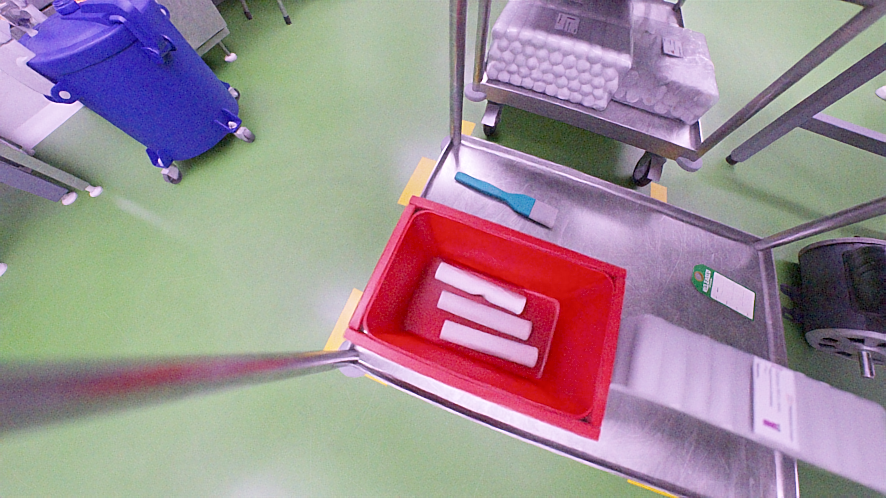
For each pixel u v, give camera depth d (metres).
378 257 0.636
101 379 0.085
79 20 0.436
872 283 0.420
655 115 0.608
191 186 0.730
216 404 0.496
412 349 0.301
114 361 0.093
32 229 0.674
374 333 0.298
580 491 0.436
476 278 0.415
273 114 0.849
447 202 0.504
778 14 1.207
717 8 1.204
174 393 0.114
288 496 0.433
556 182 0.522
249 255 0.637
